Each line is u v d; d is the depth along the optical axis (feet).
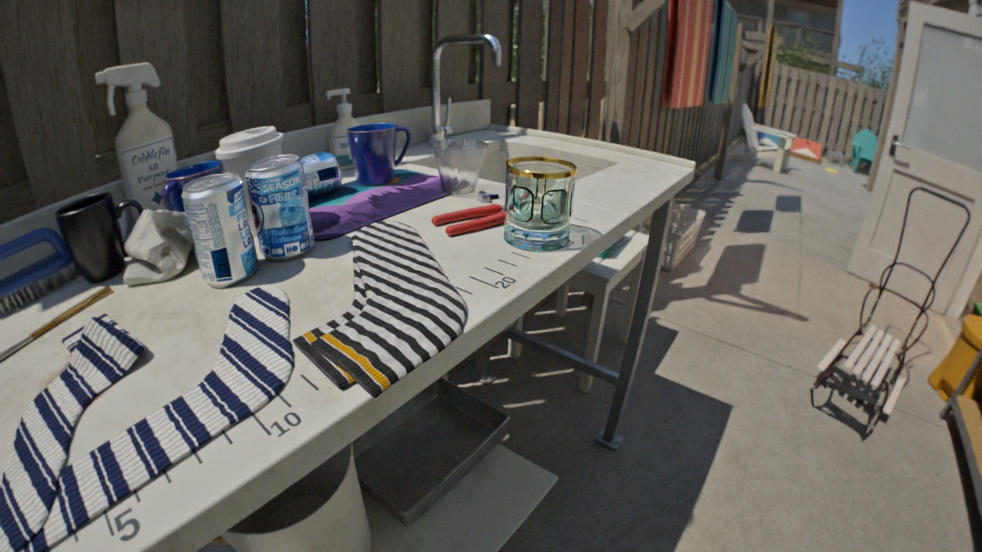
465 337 1.215
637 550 3.362
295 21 2.827
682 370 5.591
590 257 1.795
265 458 0.783
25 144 1.498
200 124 2.557
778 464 4.060
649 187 2.531
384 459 3.144
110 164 2.027
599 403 5.082
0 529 0.447
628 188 2.481
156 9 1.851
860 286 7.859
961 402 3.882
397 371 1.023
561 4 5.228
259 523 2.447
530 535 3.554
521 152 3.608
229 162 1.551
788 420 4.636
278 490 0.802
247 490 0.732
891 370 5.300
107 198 1.324
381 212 1.997
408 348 1.084
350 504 2.027
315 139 2.704
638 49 7.772
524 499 2.886
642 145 9.513
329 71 3.082
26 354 0.946
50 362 0.935
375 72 3.643
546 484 3.003
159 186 1.742
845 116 22.610
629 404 5.055
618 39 4.922
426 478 3.012
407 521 2.595
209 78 2.478
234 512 0.714
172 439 0.770
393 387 1.025
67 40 1.491
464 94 4.423
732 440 4.446
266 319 1.201
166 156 1.730
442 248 1.677
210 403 0.883
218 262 1.326
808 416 4.657
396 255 1.525
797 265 8.666
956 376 4.284
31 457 0.626
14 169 1.571
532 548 3.434
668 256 8.708
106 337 0.929
